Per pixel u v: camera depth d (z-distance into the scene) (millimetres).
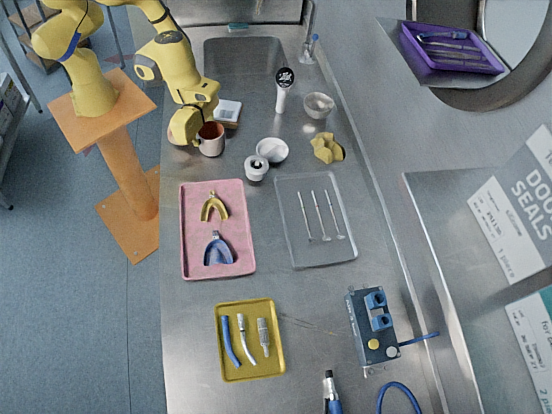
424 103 666
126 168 1399
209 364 692
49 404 1268
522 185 301
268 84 1477
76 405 1290
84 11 806
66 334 1455
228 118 1002
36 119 2153
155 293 1628
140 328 1528
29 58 2468
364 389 691
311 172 968
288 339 739
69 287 1580
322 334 751
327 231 890
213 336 725
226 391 665
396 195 838
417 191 390
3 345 1365
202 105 860
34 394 1277
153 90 2385
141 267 1690
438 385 658
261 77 1499
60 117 1089
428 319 721
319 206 927
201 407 642
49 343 1417
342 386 692
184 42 712
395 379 706
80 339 1455
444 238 359
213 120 1011
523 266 313
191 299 764
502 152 470
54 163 1968
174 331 721
